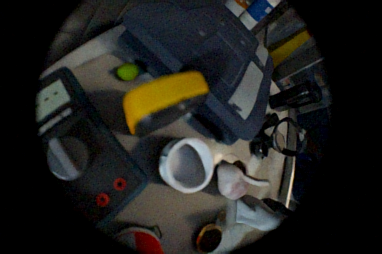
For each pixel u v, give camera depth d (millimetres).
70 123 86
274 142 213
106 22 169
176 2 155
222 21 189
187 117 178
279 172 235
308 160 1717
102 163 89
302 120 1282
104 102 136
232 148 196
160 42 126
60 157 68
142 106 60
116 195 85
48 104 81
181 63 129
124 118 141
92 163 85
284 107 275
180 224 125
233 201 165
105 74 146
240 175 138
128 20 126
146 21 121
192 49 136
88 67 138
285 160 260
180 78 70
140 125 66
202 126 184
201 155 143
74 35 134
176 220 125
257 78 176
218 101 138
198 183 120
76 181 75
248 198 158
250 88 156
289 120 189
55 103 84
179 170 142
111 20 174
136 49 153
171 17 137
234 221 154
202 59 138
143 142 142
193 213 136
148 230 98
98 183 82
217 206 152
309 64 908
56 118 81
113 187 86
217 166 173
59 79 91
